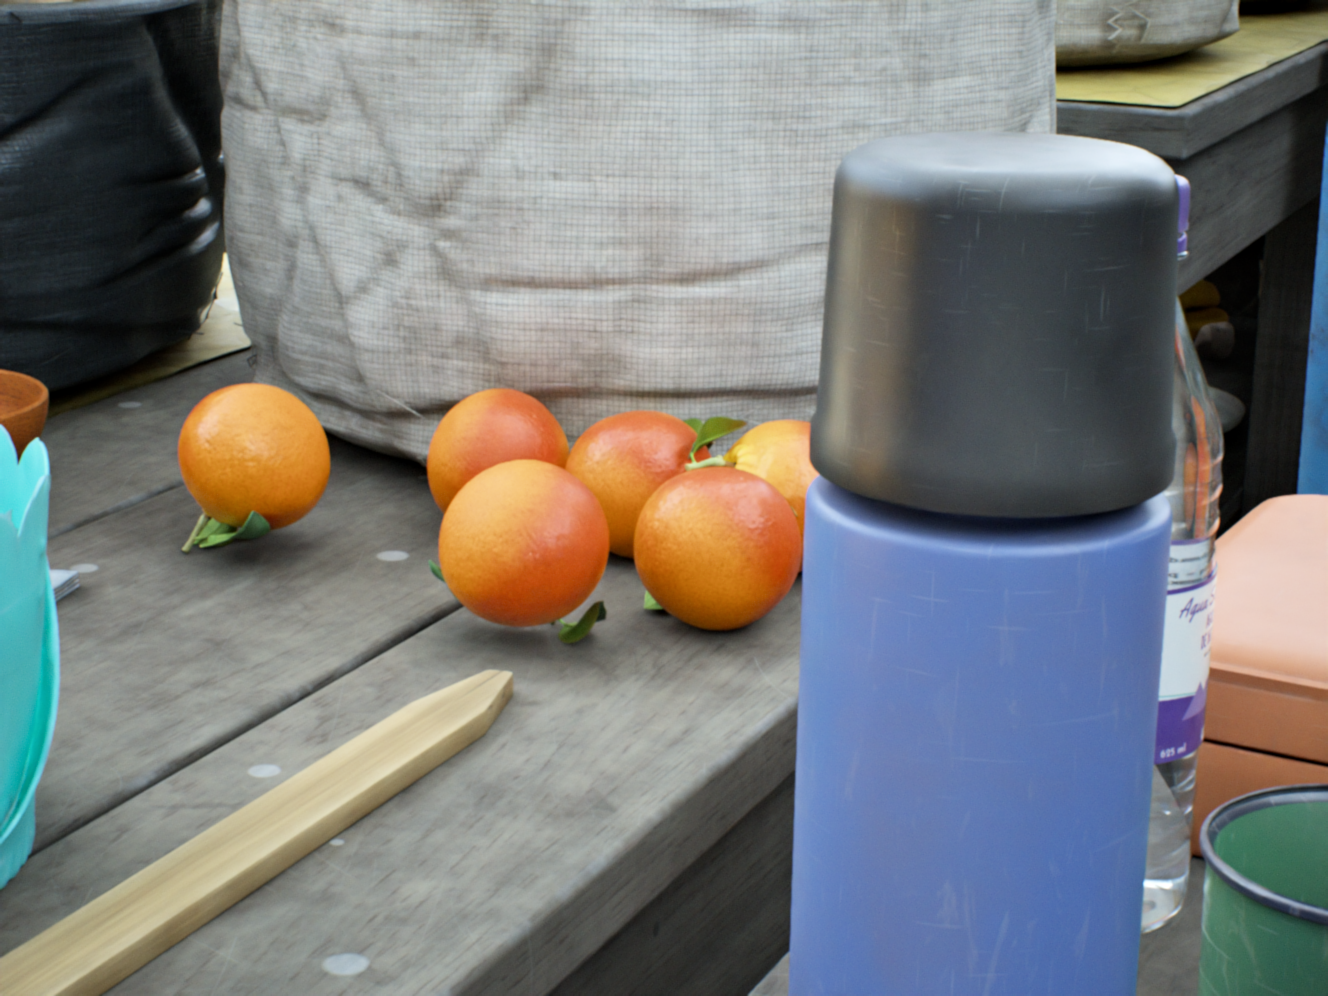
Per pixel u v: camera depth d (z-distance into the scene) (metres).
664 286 1.119
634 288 1.121
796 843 0.530
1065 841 0.497
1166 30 1.764
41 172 1.241
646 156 1.095
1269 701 0.768
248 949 0.727
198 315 1.438
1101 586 0.484
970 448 0.474
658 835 0.827
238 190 1.236
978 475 0.474
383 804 0.830
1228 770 0.780
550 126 1.101
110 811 0.822
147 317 1.341
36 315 1.265
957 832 0.494
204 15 1.366
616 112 1.090
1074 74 1.764
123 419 1.308
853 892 0.509
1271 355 2.403
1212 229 1.792
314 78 1.159
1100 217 0.465
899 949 0.505
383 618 1.011
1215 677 0.776
